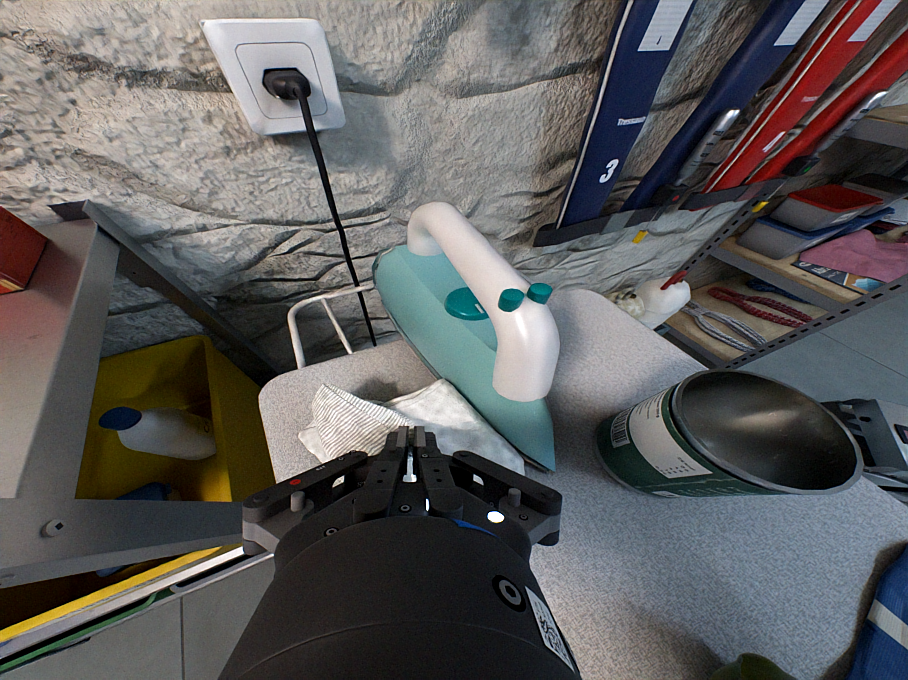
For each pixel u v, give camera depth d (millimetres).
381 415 215
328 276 536
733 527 203
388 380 279
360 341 750
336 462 154
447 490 121
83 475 524
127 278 405
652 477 186
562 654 60
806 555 194
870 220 974
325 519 112
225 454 376
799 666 161
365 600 59
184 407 630
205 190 355
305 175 382
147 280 412
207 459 562
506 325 165
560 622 172
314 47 259
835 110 601
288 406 260
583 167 471
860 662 161
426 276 270
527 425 205
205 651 716
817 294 879
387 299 310
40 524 145
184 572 456
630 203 613
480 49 342
